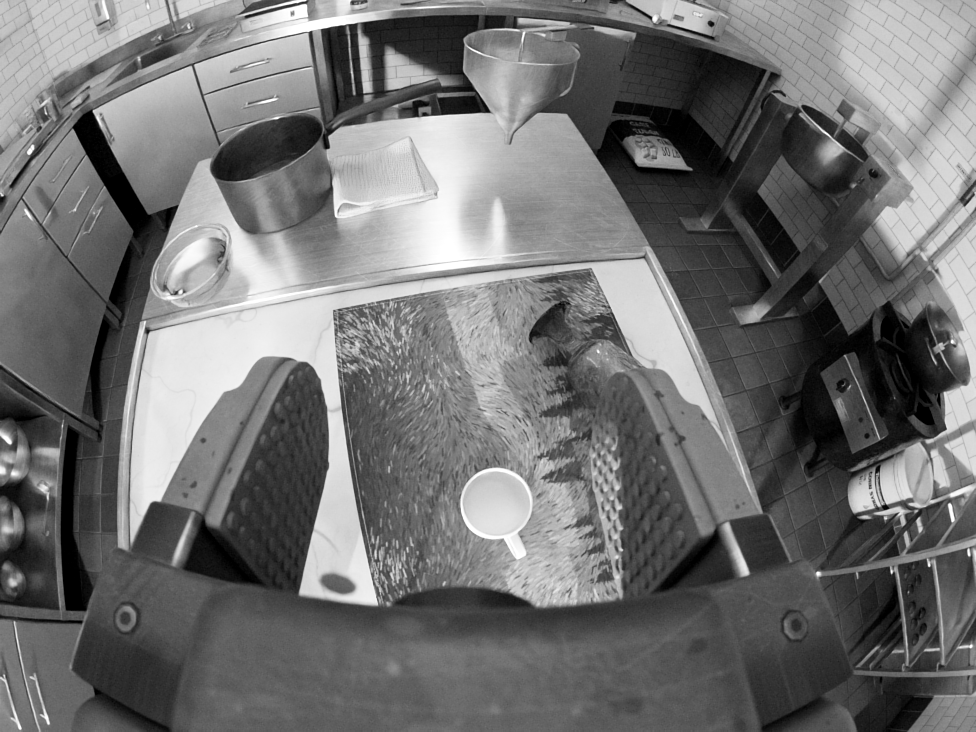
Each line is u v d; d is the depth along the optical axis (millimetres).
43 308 811
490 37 466
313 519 86
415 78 1926
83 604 791
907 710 713
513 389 454
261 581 58
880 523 1268
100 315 1178
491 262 523
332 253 508
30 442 818
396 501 384
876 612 1056
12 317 644
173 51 1136
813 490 1337
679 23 1359
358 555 356
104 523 976
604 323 508
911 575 787
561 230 565
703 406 470
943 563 647
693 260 1845
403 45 1720
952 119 671
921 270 1071
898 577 775
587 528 389
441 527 377
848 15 915
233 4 1146
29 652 358
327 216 540
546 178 620
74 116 805
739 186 1663
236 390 69
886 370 922
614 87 1593
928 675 489
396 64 1816
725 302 1742
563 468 417
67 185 878
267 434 66
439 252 523
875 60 916
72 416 964
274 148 548
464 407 438
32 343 749
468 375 456
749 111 1782
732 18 1635
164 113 1097
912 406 835
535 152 654
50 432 862
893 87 896
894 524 1254
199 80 1056
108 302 1256
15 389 655
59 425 884
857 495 1268
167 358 424
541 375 465
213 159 448
